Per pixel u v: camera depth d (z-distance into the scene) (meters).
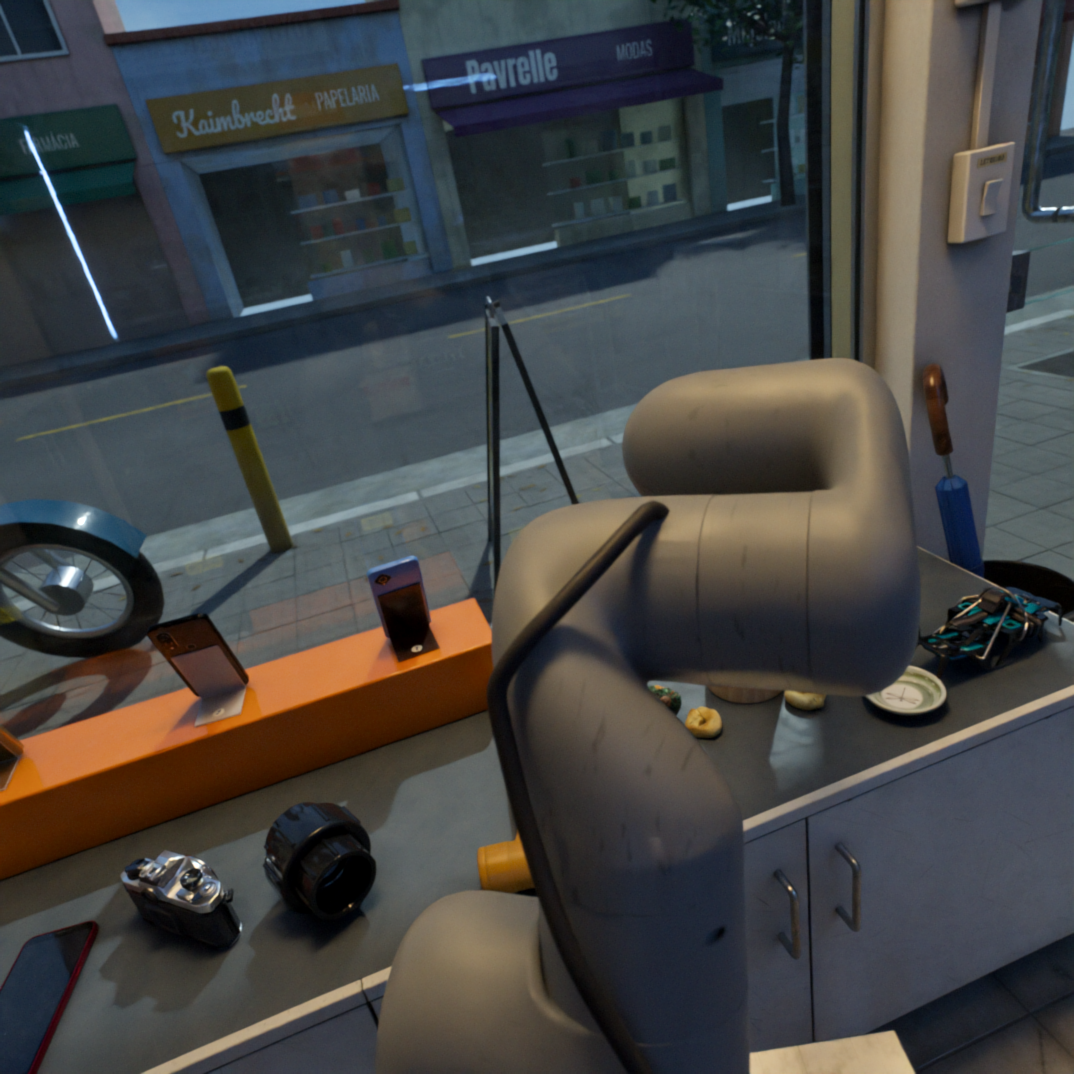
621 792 0.262
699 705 1.000
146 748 0.948
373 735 1.027
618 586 0.305
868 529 0.274
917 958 1.017
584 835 0.266
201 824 0.963
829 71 1.157
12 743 0.958
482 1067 0.287
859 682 0.281
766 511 0.297
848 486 0.298
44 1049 0.720
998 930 1.056
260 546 3.302
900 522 0.283
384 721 1.024
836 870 0.887
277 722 0.974
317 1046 0.729
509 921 0.322
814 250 1.323
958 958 1.050
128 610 2.513
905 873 0.934
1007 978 1.152
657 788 0.264
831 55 1.145
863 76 1.066
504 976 0.300
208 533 3.568
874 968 0.993
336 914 0.769
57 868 0.939
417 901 0.797
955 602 1.104
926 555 1.234
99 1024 0.737
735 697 0.987
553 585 0.302
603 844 0.263
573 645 0.285
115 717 1.026
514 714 0.287
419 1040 0.298
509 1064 0.284
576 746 0.267
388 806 0.933
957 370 1.196
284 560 3.103
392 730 1.033
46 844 0.937
